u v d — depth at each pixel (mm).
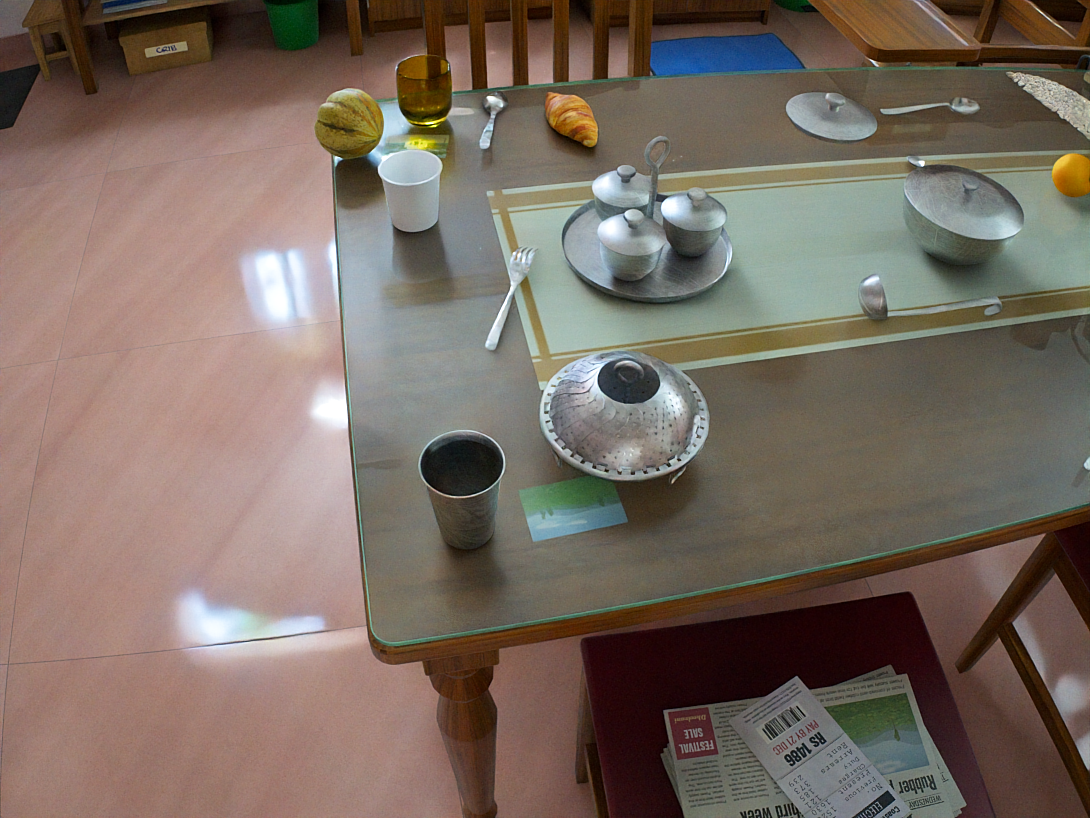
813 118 968
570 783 1398
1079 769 1201
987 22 1914
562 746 1442
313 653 1543
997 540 851
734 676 1060
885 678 996
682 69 2996
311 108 2791
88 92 2883
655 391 892
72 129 2734
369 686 1505
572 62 3019
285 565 1665
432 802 1369
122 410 1914
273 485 1791
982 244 1047
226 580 1636
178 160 2591
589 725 1203
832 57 3129
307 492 1782
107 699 1453
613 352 878
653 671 1064
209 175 2534
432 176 1132
